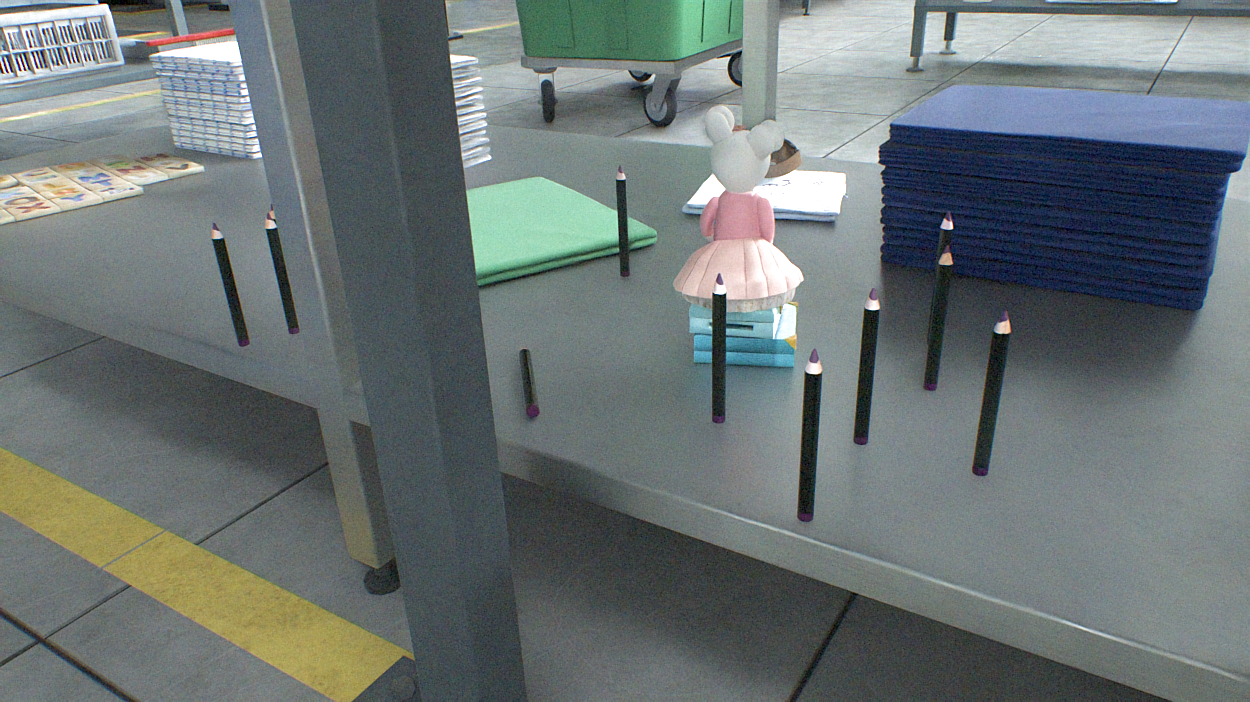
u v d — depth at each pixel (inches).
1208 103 35.41
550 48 101.63
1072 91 38.52
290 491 39.55
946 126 33.95
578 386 28.61
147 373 50.75
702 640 30.49
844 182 47.51
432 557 22.89
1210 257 32.05
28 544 36.89
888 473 23.57
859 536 21.29
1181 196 30.11
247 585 33.99
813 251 38.75
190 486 40.24
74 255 42.46
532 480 25.86
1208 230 30.32
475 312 20.99
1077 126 32.84
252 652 30.83
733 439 25.39
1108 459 23.72
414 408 20.85
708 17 99.59
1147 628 18.26
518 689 26.04
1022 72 123.70
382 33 17.04
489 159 55.85
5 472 41.91
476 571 23.12
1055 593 19.28
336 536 36.50
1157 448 24.08
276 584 33.99
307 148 26.04
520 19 102.02
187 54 58.79
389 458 22.18
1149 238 31.73
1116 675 18.43
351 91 17.88
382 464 22.44
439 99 18.63
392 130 17.77
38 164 59.82
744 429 25.84
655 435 25.75
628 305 34.30
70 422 46.01
